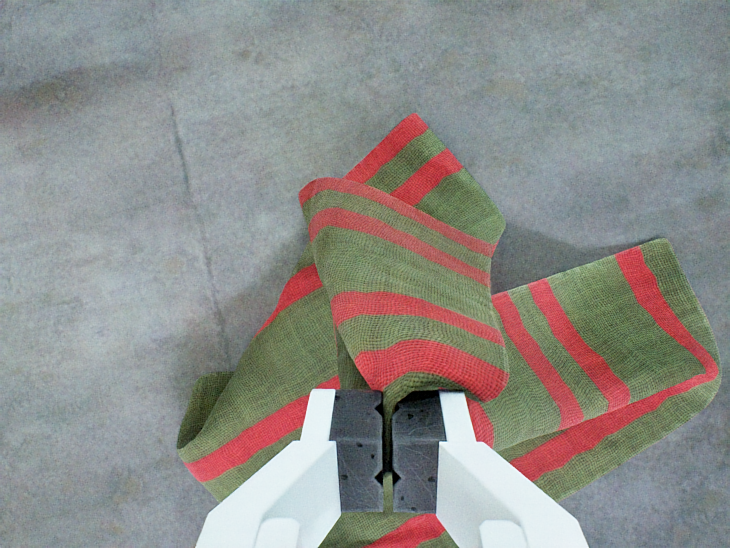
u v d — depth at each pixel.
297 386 0.200
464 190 0.195
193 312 0.219
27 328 0.226
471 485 0.079
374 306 0.121
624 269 0.199
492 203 0.196
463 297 0.140
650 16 0.207
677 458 0.195
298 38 0.222
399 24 0.217
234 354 0.216
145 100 0.228
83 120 0.230
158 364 0.219
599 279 0.197
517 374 0.157
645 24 0.207
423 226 0.175
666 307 0.196
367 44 0.218
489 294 0.152
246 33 0.225
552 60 0.210
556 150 0.207
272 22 0.224
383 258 0.146
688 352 0.182
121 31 0.231
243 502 0.074
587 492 0.197
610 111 0.206
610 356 0.178
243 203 0.220
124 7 0.232
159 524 0.214
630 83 0.206
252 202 0.219
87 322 0.224
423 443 0.087
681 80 0.204
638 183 0.203
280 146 0.220
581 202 0.205
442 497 0.089
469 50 0.214
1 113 0.235
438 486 0.090
